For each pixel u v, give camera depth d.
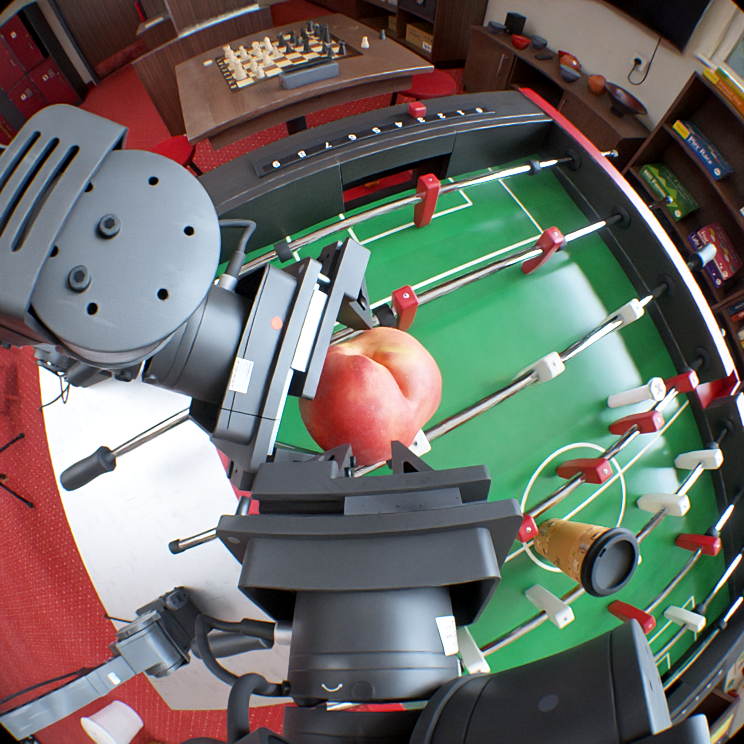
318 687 0.060
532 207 0.530
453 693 0.050
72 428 0.495
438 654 0.071
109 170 0.057
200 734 0.811
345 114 1.637
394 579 0.085
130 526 0.455
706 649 0.258
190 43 0.964
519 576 0.389
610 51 0.855
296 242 0.415
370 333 0.217
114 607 0.409
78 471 0.332
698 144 0.662
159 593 0.427
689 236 0.962
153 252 0.069
